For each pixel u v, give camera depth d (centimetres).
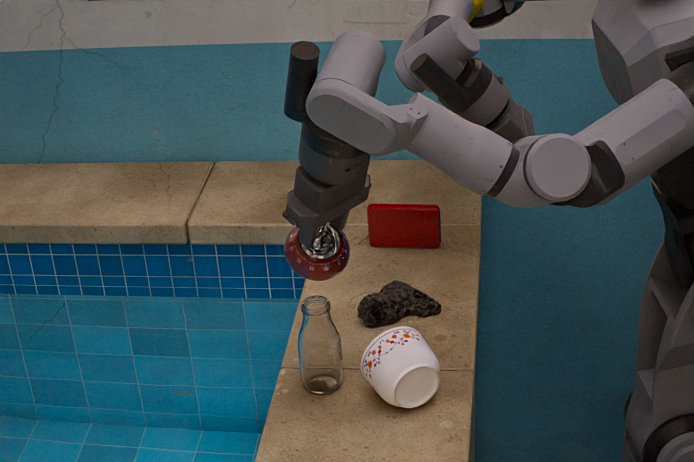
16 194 248.5
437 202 233.5
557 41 235.4
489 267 261.2
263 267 237.8
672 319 186.6
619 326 264.4
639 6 165.4
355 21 238.4
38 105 255.3
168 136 255.3
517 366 272.4
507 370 273.2
